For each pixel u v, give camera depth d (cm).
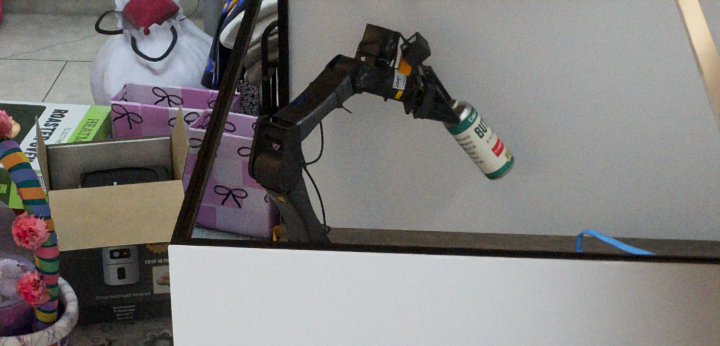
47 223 371.8
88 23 668.6
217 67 524.6
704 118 323.2
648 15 314.4
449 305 196.1
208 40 564.7
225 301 200.0
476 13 319.2
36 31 662.6
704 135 325.0
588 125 327.5
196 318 201.8
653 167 330.1
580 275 191.7
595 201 335.7
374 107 332.1
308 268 196.2
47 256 374.4
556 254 192.8
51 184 469.7
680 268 189.4
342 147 337.4
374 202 342.7
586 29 317.6
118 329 457.1
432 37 322.9
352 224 346.0
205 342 203.4
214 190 500.3
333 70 295.2
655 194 333.0
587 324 194.8
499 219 340.7
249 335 202.0
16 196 491.2
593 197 335.3
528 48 321.3
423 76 304.3
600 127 327.4
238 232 503.8
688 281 190.1
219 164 494.9
